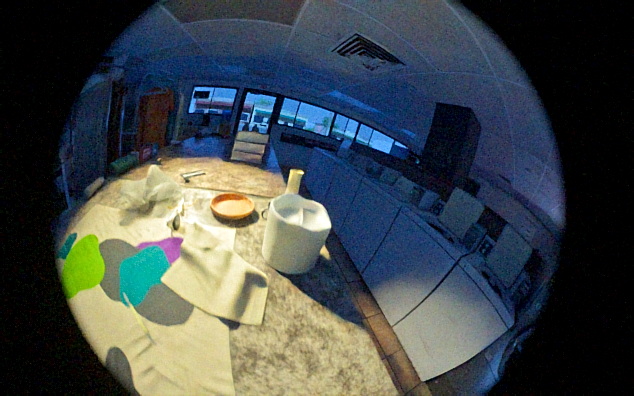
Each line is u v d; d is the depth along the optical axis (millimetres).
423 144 4439
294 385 151
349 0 362
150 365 71
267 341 219
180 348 137
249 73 2551
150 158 746
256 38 1082
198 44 994
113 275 151
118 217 277
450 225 1187
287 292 333
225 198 582
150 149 716
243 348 192
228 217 479
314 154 3470
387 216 1444
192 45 979
